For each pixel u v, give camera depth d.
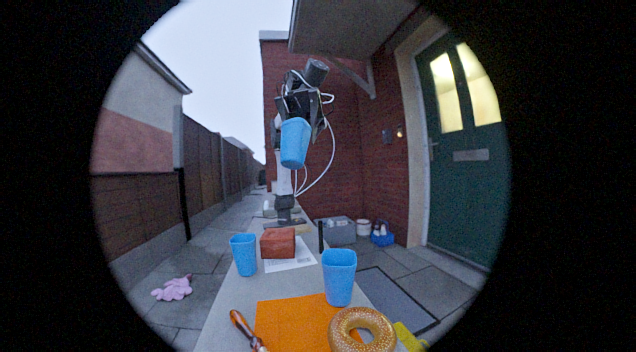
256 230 0.706
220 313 0.245
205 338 0.185
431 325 0.571
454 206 1.125
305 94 0.354
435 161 1.316
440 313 0.631
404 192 1.484
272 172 2.089
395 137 1.557
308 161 2.157
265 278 0.363
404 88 1.380
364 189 2.265
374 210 2.031
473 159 0.927
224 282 0.341
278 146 0.629
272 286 0.333
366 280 1.069
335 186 2.229
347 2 0.992
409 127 1.399
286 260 0.444
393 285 0.963
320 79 0.389
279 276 0.371
